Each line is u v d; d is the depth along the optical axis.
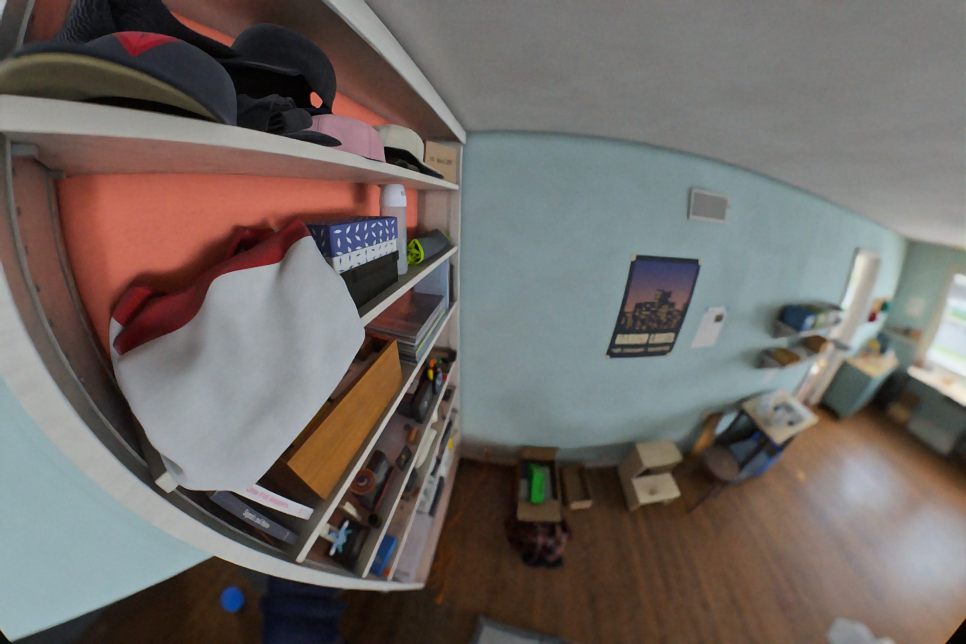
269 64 0.131
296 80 0.249
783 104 0.173
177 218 0.136
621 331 0.903
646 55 0.253
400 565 0.293
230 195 0.214
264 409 0.119
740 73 0.181
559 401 1.052
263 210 0.278
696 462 0.709
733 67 0.178
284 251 0.221
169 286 0.125
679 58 0.226
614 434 1.050
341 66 0.302
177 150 0.076
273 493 0.108
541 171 0.835
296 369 0.166
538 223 0.880
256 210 0.264
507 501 0.947
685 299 0.807
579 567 0.439
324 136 0.214
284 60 0.141
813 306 0.517
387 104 0.504
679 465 0.896
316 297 0.207
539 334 0.983
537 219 0.878
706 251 0.743
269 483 0.130
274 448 0.102
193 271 0.161
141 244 0.090
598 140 0.763
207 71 0.071
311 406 0.161
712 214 0.698
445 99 0.550
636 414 0.988
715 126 0.395
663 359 0.887
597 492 0.914
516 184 0.864
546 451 1.151
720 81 0.228
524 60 0.352
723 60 0.178
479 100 0.555
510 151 0.840
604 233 0.835
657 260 0.807
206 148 0.094
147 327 0.065
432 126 0.705
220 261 0.204
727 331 0.776
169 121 0.055
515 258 0.928
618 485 0.923
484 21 0.250
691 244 0.757
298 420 0.141
